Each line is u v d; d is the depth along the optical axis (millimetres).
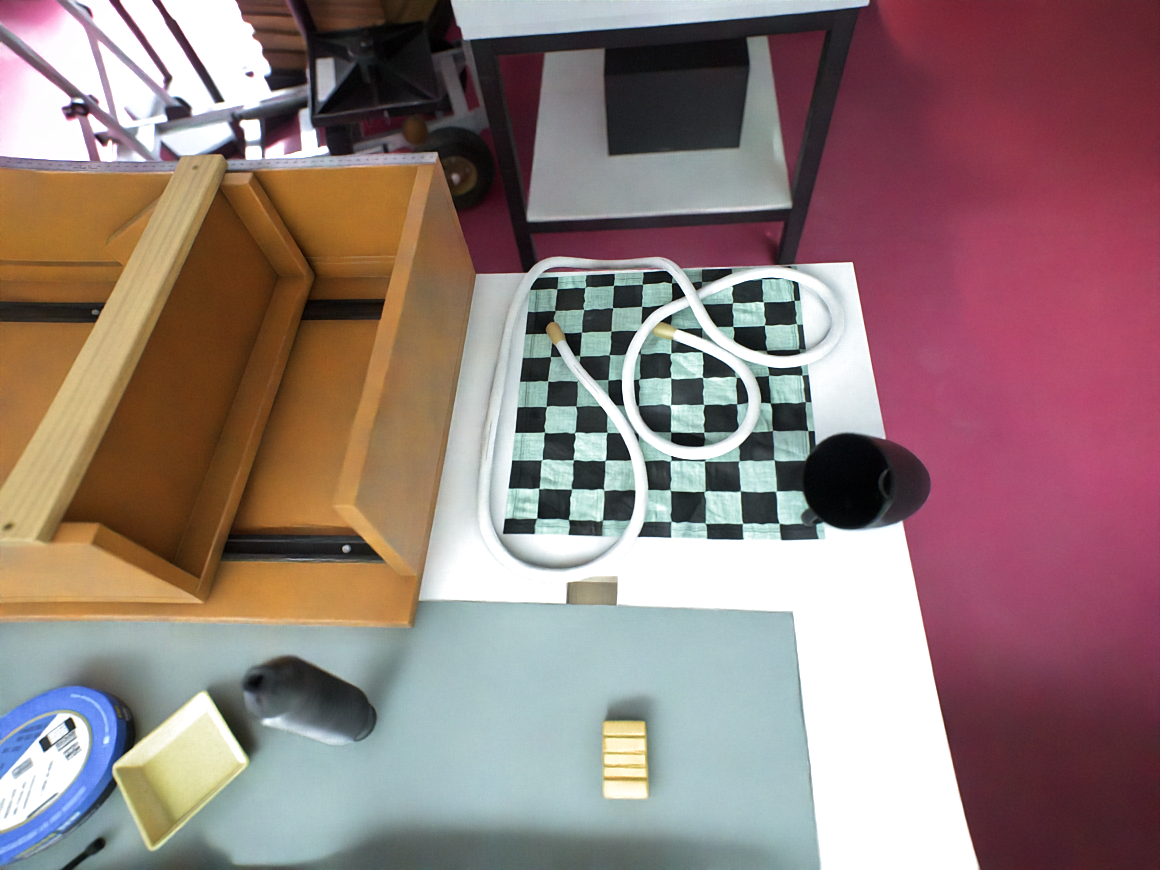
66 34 2931
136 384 616
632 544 677
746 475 702
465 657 639
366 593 660
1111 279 1842
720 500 691
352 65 2005
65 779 601
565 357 785
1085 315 1794
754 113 1965
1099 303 1808
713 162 1881
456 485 730
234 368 757
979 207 2015
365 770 600
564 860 552
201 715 632
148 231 681
